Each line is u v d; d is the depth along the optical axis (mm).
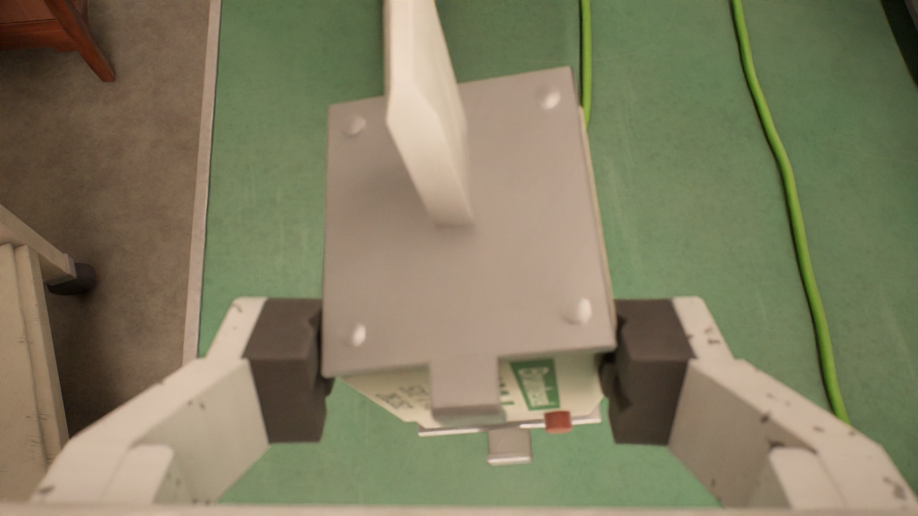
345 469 235
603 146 294
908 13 337
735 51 319
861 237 285
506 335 95
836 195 292
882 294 275
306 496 231
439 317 98
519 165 105
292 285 260
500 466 239
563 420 140
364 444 239
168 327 1056
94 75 1226
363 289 102
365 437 240
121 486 72
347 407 243
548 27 317
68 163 1154
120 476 73
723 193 289
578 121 107
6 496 749
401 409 130
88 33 1117
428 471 237
